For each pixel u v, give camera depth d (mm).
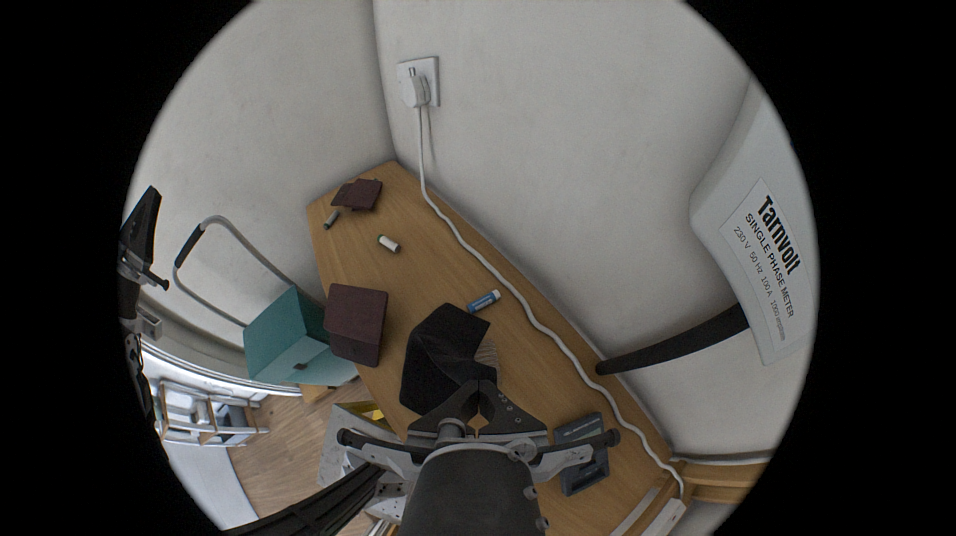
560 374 232
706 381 94
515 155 202
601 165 130
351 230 348
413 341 240
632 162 104
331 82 221
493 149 222
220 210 201
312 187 390
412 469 69
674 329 131
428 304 279
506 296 287
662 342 127
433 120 271
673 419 147
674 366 139
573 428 180
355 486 211
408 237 338
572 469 151
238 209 248
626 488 123
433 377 228
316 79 191
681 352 99
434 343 226
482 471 53
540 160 180
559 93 112
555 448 80
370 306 231
